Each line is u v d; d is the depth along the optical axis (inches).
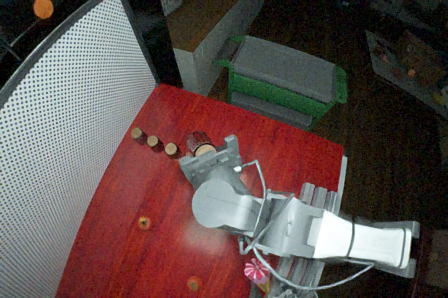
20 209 12.78
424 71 43.42
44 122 14.74
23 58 12.29
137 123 32.09
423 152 65.09
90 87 20.04
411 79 46.21
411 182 58.96
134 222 25.00
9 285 10.39
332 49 91.19
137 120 32.35
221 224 6.95
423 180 58.99
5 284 9.93
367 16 118.45
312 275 20.84
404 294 35.00
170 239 24.26
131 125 31.91
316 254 7.23
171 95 34.68
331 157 29.91
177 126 31.93
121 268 21.71
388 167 62.27
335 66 42.84
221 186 7.88
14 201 12.00
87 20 15.29
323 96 39.01
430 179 58.96
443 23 76.77
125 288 20.35
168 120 32.41
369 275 42.36
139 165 28.86
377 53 47.98
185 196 27.07
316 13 108.86
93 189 26.09
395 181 59.56
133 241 23.74
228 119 32.64
